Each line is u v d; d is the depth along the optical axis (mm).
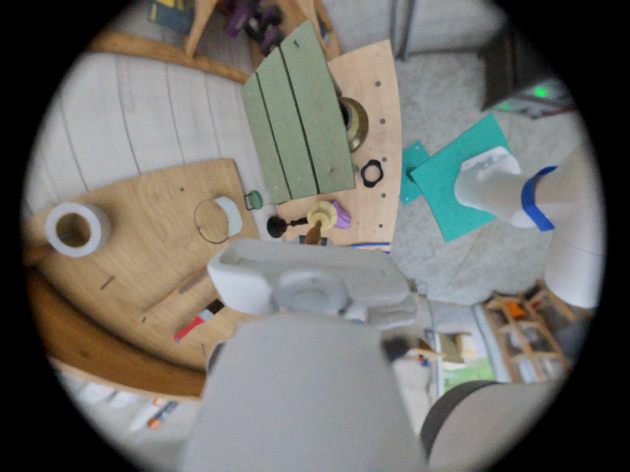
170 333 201
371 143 291
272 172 270
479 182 151
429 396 369
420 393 424
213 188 338
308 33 72
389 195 343
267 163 263
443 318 1253
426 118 544
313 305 85
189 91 170
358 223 452
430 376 505
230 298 78
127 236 132
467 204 221
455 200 256
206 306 302
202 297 321
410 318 64
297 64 113
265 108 189
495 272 607
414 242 1102
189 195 272
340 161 186
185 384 150
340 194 431
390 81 169
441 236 903
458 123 422
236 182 413
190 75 144
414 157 748
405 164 817
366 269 105
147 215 174
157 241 202
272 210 639
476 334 933
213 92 233
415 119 593
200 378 221
